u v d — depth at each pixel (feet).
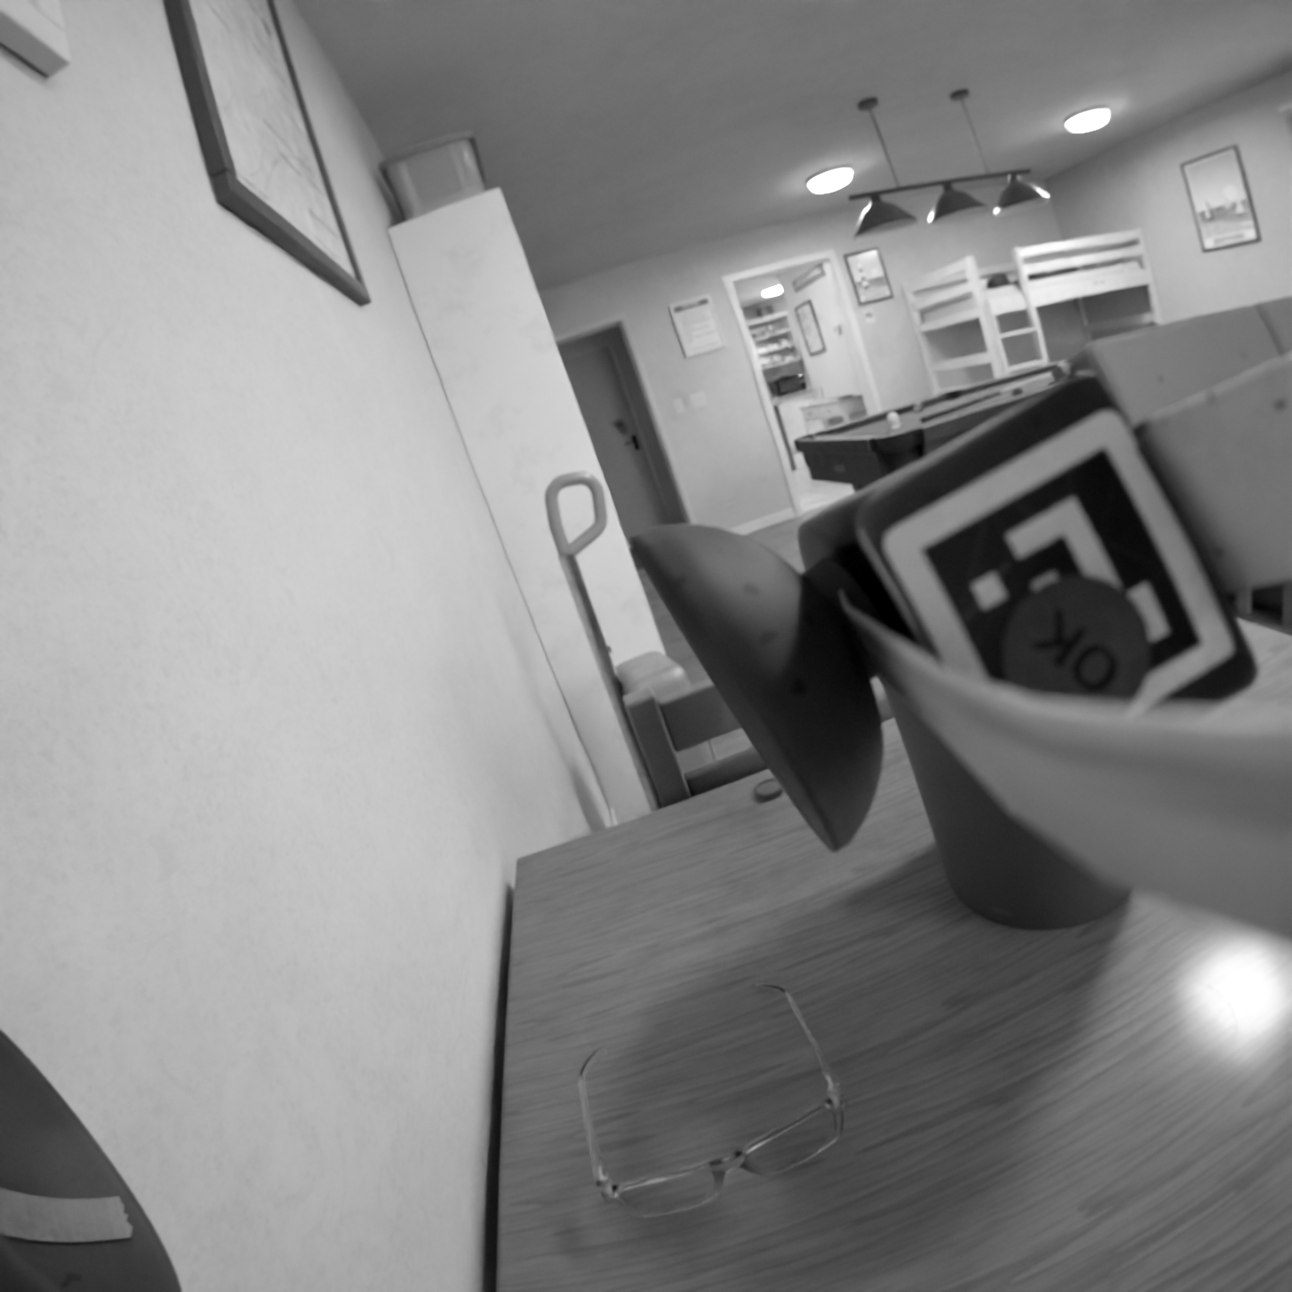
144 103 1.183
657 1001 1.515
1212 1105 0.746
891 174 13.296
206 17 1.584
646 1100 1.245
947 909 1.457
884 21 6.073
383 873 1.444
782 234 16.056
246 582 1.289
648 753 2.389
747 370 17.002
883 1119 1.025
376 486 2.516
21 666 0.631
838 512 0.191
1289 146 8.479
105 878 0.659
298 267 2.257
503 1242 0.986
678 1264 0.875
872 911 1.552
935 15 5.996
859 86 8.021
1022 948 1.257
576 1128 1.220
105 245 0.980
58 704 0.679
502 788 2.832
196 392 1.268
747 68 6.882
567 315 16.101
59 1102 0.171
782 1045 1.274
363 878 1.341
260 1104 0.734
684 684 4.426
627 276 15.984
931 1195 0.849
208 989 0.753
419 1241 0.879
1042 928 1.272
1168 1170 0.694
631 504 21.611
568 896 2.042
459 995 1.552
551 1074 1.383
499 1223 1.032
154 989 0.658
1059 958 1.188
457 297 5.171
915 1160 0.923
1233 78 8.137
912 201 16.074
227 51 1.760
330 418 2.184
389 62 4.724
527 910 2.035
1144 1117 0.796
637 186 10.426
